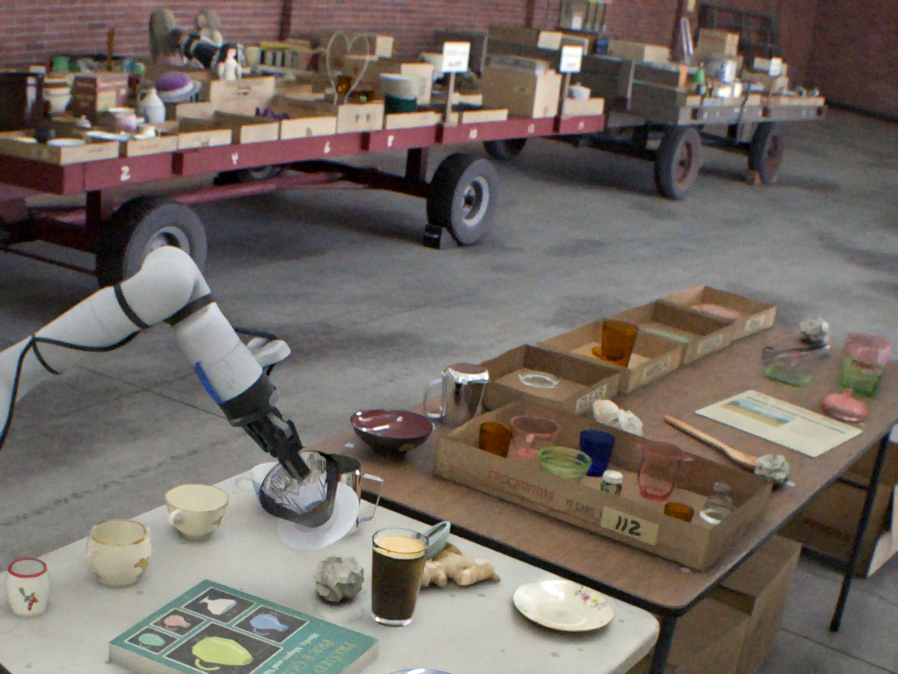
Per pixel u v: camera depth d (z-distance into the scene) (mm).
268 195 8012
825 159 13833
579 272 6900
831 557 3379
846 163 13835
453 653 1694
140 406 4452
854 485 3260
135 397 4528
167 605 1680
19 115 4658
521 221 8013
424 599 1818
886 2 20647
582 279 6759
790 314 6658
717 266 7509
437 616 1778
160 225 5159
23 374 1661
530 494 2116
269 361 1652
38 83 4651
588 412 2590
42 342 1593
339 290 6048
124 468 3966
